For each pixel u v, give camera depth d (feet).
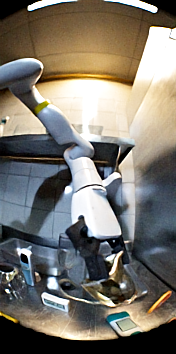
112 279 0.298
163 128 1.146
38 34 1.306
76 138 0.997
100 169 2.208
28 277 0.522
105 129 2.574
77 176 0.800
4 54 1.569
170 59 0.600
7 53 1.602
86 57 2.688
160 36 0.447
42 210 1.872
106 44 2.067
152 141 1.443
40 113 0.822
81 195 0.632
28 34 1.133
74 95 3.041
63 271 0.946
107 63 2.912
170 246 0.738
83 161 0.907
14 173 2.084
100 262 0.344
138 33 1.299
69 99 2.945
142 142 1.782
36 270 0.782
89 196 0.616
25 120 2.620
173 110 0.896
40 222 1.786
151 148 1.476
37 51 2.098
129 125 2.445
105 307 0.324
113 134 2.523
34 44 1.724
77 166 0.878
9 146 1.694
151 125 1.445
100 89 3.218
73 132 0.988
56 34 1.521
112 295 0.225
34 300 0.284
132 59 2.539
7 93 3.297
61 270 0.854
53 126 0.877
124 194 2.053
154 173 1.371
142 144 1.783
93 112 2.769
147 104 1.493
